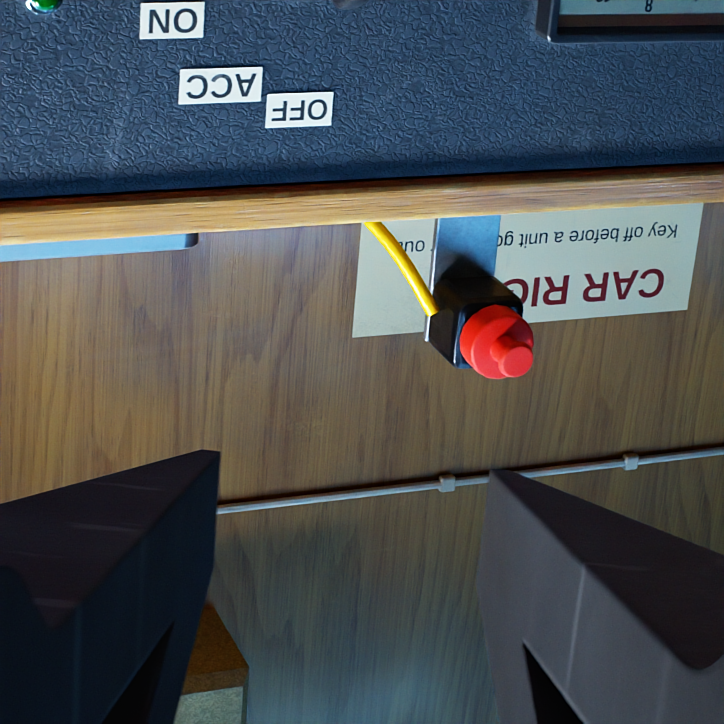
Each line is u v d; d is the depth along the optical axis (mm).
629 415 1124
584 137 582
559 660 126
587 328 1086
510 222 1037
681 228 1081
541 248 1052
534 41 562
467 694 1167
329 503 1070
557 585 127
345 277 1014
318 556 1082
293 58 536
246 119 539
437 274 659
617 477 1140
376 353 1041
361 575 1099
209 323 995
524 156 577
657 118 589
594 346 1093
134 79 521
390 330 1037
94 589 106
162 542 127
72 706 103
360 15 538
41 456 991
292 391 1031
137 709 129
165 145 533
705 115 596
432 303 649
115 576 112
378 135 556
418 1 543
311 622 1100
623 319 1093
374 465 1071
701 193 602
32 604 91
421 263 1027
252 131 541
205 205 541
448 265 659
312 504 1066
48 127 518
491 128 569
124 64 519
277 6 528
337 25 537
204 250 977
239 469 1039
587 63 572
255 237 985
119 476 137
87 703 107
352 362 1038
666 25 576
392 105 554
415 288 648
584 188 585
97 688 110
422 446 1078
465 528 1113
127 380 991
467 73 559
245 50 530
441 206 569
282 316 1010
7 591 86
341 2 498
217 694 1008
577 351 1090
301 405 1037
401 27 545
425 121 560
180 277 978
